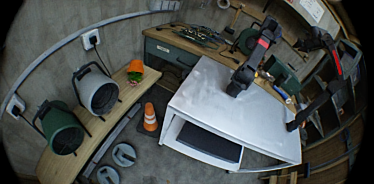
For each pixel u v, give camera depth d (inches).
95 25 12.53
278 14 19.24
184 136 32.59
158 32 26.98
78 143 12.02
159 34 26.11
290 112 19.62
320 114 28.08
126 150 33.31
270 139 12.92
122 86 24.16
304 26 14.06
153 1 20.06
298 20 14.50
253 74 13.21
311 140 29.42
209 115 13.38
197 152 33.66
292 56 26.01
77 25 9.35
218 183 33.42
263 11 21.93
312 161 19.98
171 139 34.76
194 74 17.70
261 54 13.01
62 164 8.52
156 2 20.69
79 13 8.11
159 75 29.29
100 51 18.08
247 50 29.79
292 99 25.72
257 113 15.78
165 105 52.41
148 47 30.46
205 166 37.96
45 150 7.39
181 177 33.41
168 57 30.15
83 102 12.48
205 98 14.99
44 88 7.77
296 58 25.18
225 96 16.25
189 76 17.08
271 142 12.59
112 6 13.11
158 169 33.73
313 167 15.53
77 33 10.05
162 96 55.26
